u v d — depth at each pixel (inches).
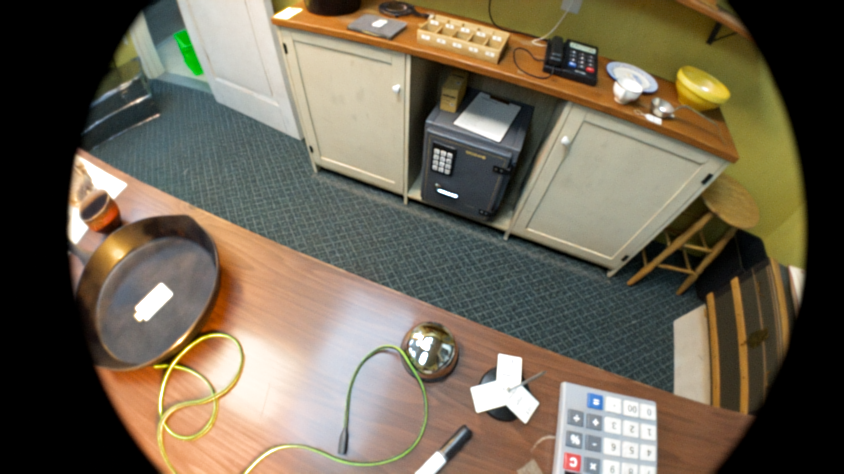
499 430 16.27
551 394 17.54
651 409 16.44
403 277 61.86
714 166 39.86
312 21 45.73
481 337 19.10
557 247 65.14
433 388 17.23
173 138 78.11
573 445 15.23
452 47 42.45
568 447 15.32
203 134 79.74
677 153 40.84
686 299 64.73
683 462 15.54
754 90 41.82
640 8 41.32
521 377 17.59
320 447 15.02
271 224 65.87
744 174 52.85
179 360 16.42
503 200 71.01
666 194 46.59
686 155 40.50
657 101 39.84
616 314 61.44
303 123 63.53
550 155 49.03
